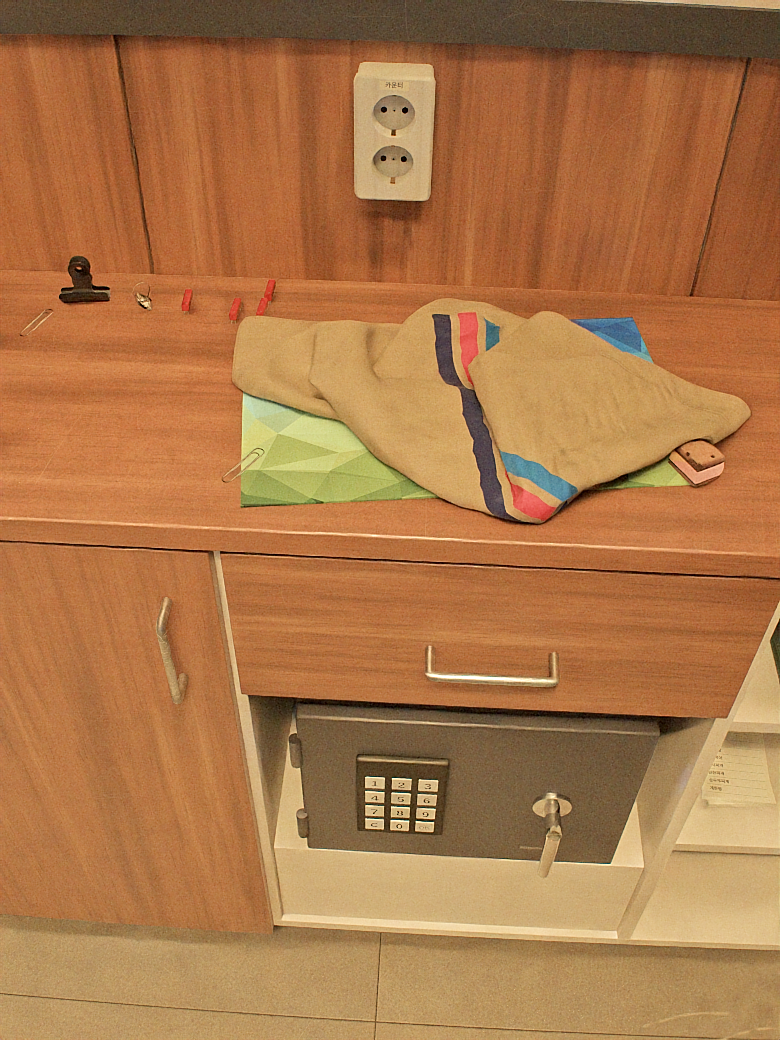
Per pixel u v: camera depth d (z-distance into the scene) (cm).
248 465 85.3
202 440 88.0
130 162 98.3
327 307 102.7
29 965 143.6
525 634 88.5
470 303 97.6
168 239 104.2
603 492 84.0
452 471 82.7
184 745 104.5
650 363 94.3
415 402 86.9
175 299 103.5
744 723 101.5
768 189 96.6
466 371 94.5
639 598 84.3
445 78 90.9
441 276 105.6
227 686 96.5
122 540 82.2
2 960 144.0
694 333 100.4
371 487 83.7
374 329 93.0
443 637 89.4
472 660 91.5
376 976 143.5
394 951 146.1
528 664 91.5
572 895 130.6
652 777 123.2
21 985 141.5
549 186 97.8
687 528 81.2
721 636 87.3
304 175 98.4
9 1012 138.8
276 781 126.2
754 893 141.9
